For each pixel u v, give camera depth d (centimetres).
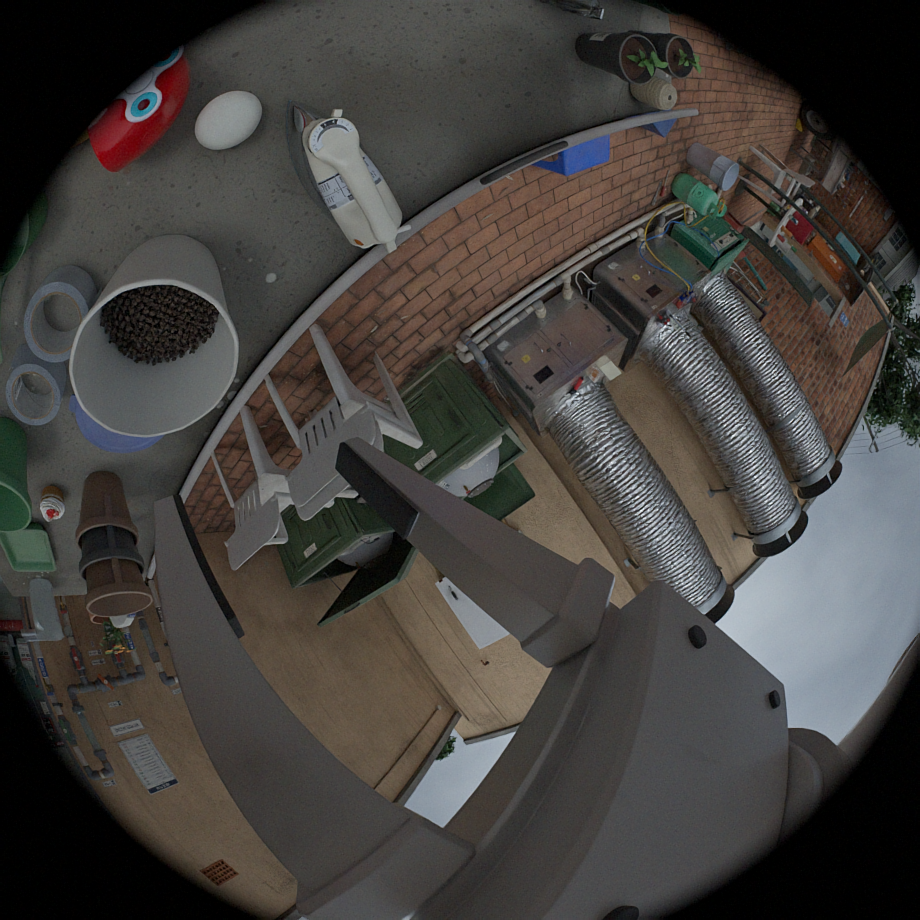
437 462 204.2
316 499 105.5
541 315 212.6
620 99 22.3
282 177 21.1
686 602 5.9
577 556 286.2
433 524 7.6
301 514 106.9
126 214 10.5
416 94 18.1
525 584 6.8
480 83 18.4
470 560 7.2
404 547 315.2
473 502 322.0
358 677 242.5
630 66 11.3
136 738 47.9
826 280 187.1
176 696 95.7
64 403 17.2
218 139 10.2
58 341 11.2
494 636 288.9
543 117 26.0
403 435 130.4
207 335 27.8
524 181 109.2
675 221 180.8
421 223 32.7
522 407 264.0
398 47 10.4
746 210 205.0
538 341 216.1
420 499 7.9
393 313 152.9
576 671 5.4
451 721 280.4
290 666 193.7
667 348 226.9
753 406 252.4
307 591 269.0
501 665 295.5
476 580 7.3
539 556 7.7
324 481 104.3
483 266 155.3
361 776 154.0
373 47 9.5
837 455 190.9
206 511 183.5
